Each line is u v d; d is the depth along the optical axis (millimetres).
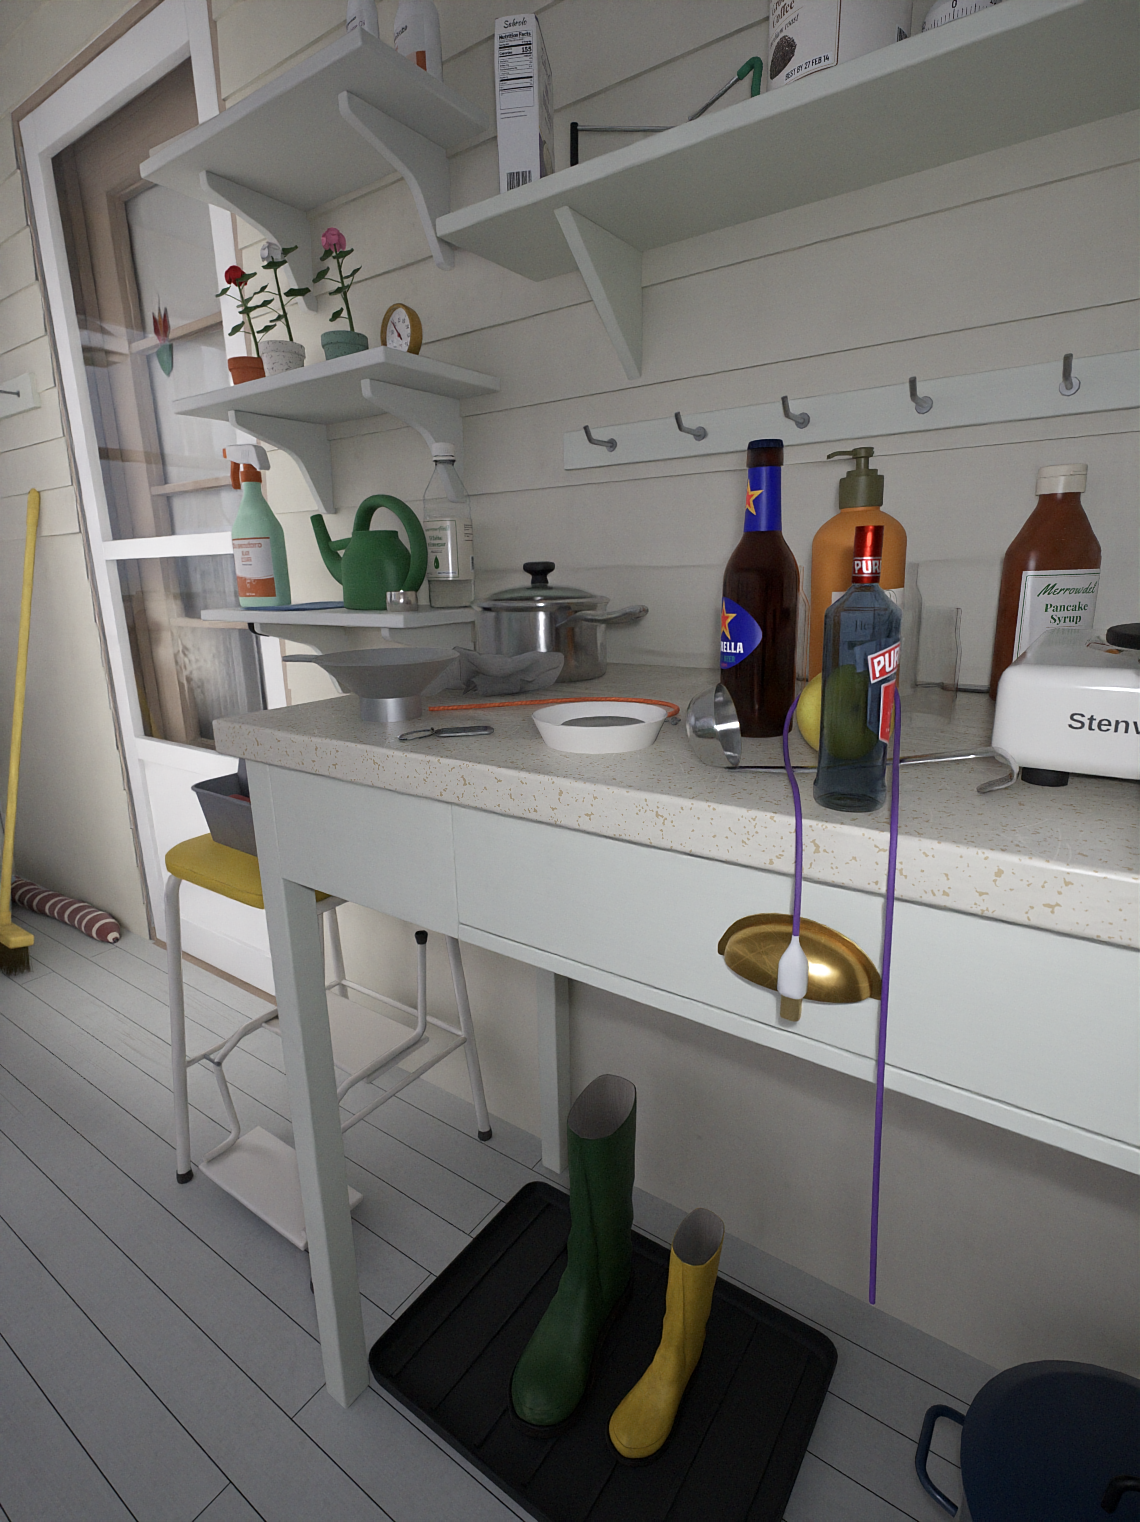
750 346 913
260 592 1312
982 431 797
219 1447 939
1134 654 478
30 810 2578
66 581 2076
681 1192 1263
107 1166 1390
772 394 914
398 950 1568
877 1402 971
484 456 1176
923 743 587
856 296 839
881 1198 1057
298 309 1344
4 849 2099
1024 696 451
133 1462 925
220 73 1325
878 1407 965
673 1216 1255
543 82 864
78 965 2113
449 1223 1252
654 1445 906
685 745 598
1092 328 733
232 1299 1130
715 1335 1055
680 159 746
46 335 1858
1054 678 442
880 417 839
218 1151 1342
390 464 1293
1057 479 680
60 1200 1317
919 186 784
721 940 498
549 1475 897
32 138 1717
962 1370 1007
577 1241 1016
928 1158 1003
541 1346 991
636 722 624
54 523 2033
